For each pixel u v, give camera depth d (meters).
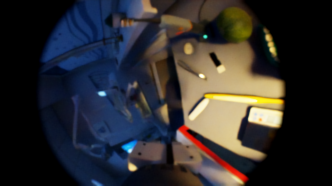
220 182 0.310
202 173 0.501
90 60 1.203
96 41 0.695
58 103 1.051
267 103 0.116
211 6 0.149
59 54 0.467
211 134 0.348
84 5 0.203
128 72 1.882
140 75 2.045
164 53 0.789
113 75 0.856
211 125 0.337
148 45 0.707
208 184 1.328
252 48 0.120
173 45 0.374
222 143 0.294
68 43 0.430
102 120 1.686
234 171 0.245
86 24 0.369
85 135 1.453
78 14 0.237
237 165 0.749
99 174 1.374
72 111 1.268
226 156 0.971
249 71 0.150
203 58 0.273
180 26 0.152
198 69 0.312
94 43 0.693
